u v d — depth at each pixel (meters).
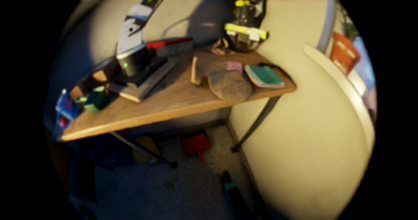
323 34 0.101
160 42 0.304
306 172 0.224
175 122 0.844
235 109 0.836
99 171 0.570
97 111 0.167
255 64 0.318
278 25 0.238
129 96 0.191
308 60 0.189
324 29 0.086
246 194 0.639
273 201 0.400
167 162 0.632
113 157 0.511
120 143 0.642
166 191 0.641
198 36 0.380
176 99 0.203
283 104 0.350
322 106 0.176
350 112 0.073
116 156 0.531
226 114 0.975
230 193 0.605
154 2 0.119
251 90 0.221
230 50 0.365
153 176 0.710
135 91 0.197
